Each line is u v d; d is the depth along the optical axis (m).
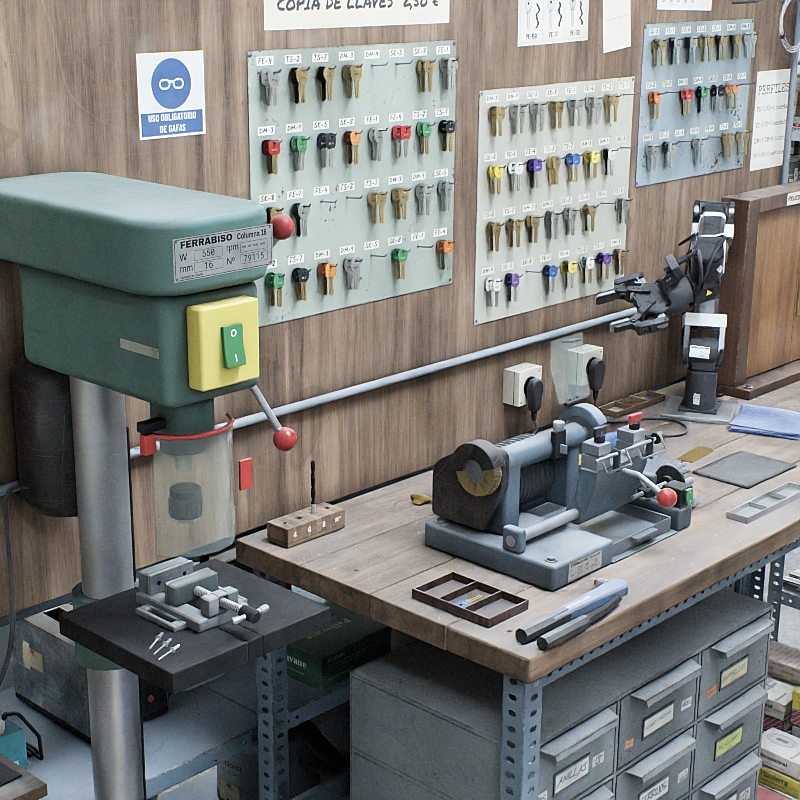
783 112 3.412
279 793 2.704
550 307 2.915
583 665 2.406
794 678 3.306
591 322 3.000
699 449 2.869
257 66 2.243
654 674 2.379
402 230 2.554
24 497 2.026
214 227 1.702
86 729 2.556
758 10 3.243
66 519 2.160
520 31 2.673
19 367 1.979
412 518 2.511
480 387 2.806
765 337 3.286
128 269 1.690
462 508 2.341
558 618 2.100
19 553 2.112
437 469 2.362
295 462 2.482
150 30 2.089
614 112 2.891
